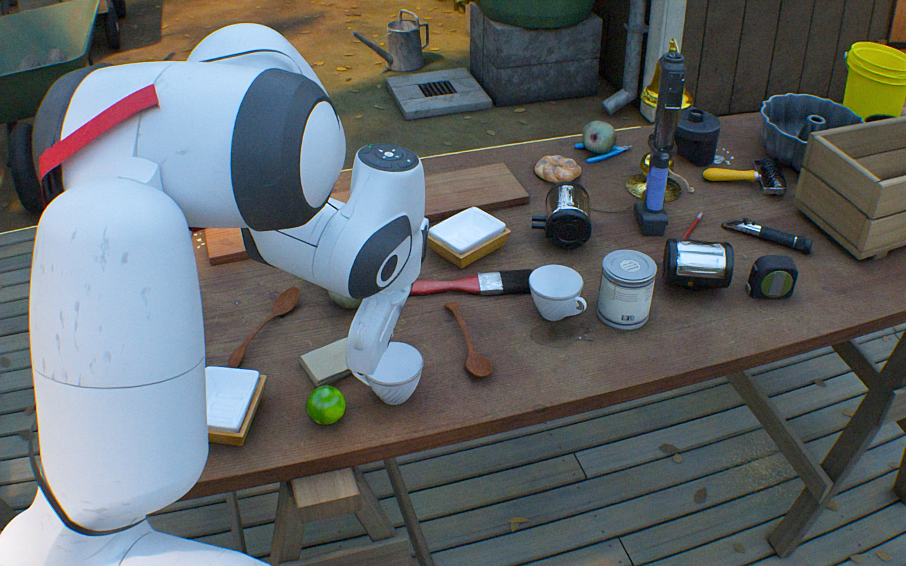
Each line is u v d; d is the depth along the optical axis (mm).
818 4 3464
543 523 1961
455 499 2013
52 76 2919
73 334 434
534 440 2164
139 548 525
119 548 521
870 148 1581
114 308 435
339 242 874
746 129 1900
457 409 1199
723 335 1318
